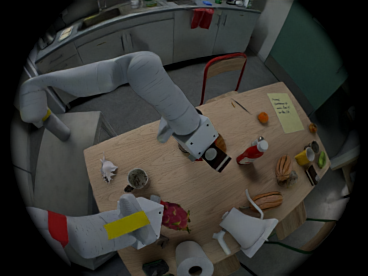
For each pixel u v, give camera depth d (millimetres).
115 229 187
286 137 810
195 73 1950
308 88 1577
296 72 1665
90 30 942
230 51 2009
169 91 302
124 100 1708
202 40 1659
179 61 1848
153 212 279
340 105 2162
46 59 887
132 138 743
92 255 141
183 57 1811
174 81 1866
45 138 741
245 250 470
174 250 543
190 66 2002
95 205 1005
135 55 289
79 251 135
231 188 677
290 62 1684
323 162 695
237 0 1300
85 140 767
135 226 199
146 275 440
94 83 254
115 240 184
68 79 237
